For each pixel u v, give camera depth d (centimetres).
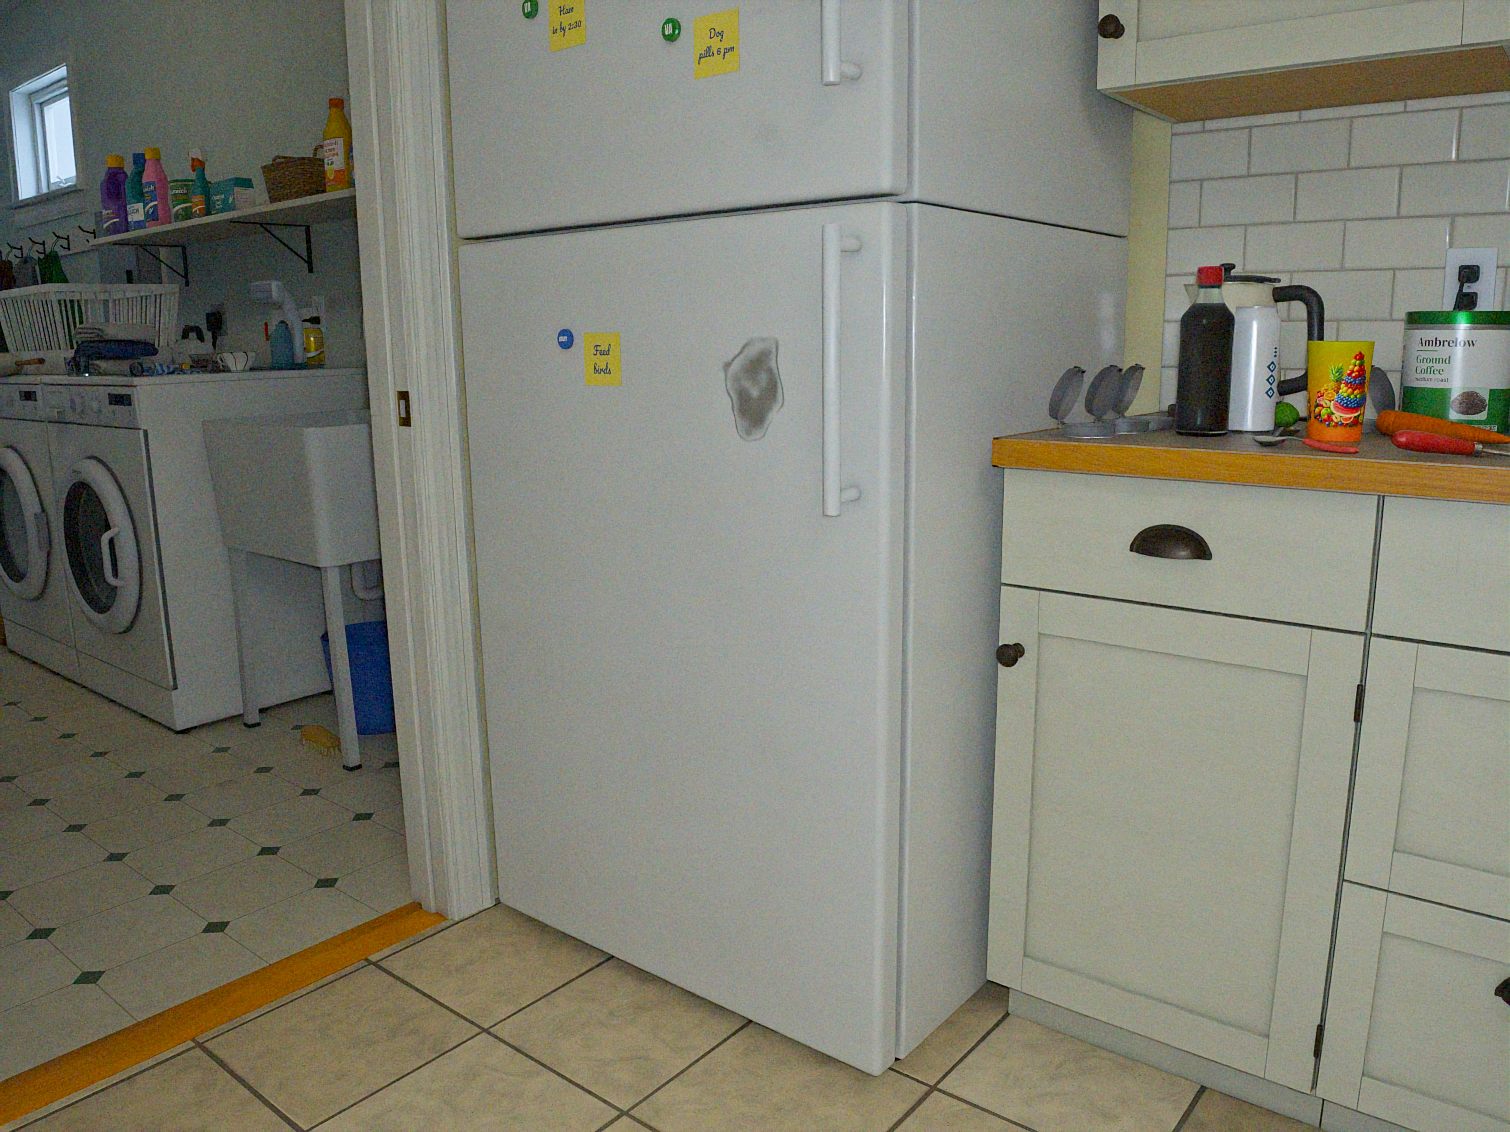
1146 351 196.9
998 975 166.1
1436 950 127.7
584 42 156.6
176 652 303.0
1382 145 167.7
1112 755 149.8
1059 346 171.4
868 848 148.6
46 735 306.7
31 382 333.6
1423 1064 130.4
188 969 190.0
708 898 169.5
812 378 141.8
